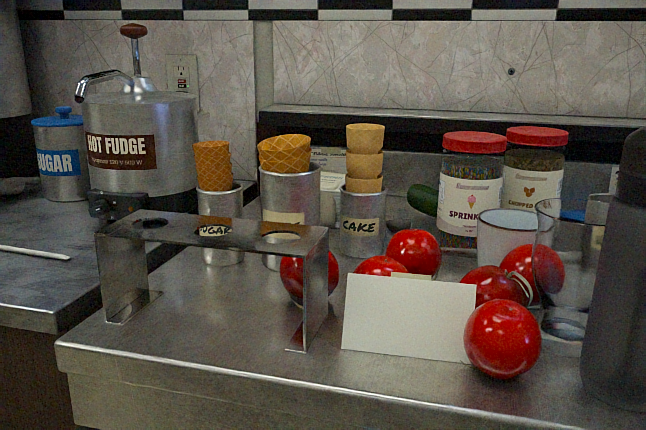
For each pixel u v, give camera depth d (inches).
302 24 42.64
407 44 41.08
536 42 38.82
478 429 18.75
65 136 39.79
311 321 22.24
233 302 26.10
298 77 43.92
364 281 22.46
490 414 18.59
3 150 45.30
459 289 21.75
